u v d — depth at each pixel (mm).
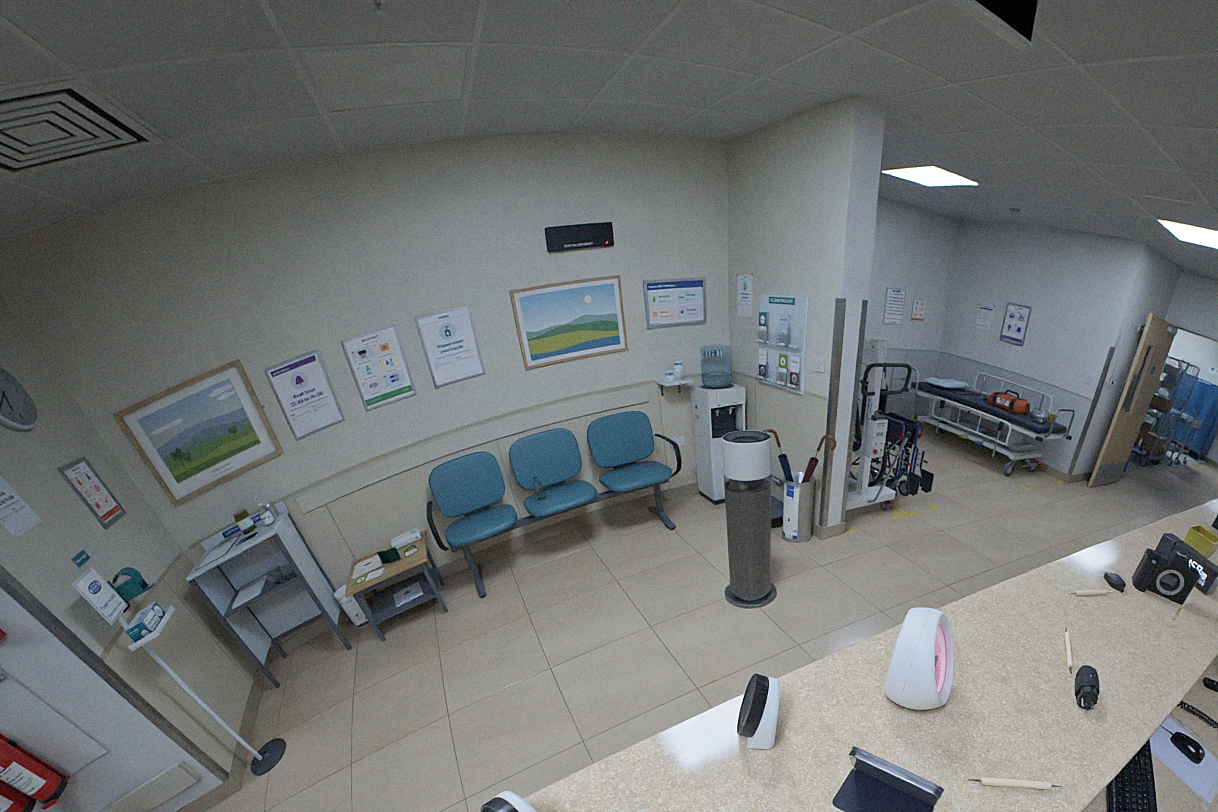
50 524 728
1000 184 2197
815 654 2480
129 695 1083
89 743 1001
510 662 2370
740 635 2554
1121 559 1028
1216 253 2117
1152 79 656
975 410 4378
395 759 1922
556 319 2213
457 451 2427
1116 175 1487
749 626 2606
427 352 1908
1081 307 3425
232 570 1825
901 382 5123
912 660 569
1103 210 2141
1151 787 1049
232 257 944
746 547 2433
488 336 2064
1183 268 2942
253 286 1089
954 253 4026
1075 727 652
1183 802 1045
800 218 1871
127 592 1078
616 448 2969
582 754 2009
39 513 680
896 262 3851
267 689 2182
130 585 1077
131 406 990
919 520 3603
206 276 918
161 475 1272
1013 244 3494
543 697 2214
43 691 786
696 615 2656
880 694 672
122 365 871
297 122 635
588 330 2375
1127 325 3290
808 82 1105
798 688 672
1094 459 4672
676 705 2214
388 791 1807
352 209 1144
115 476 1056
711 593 2800
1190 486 5645
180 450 1284
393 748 1962
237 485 1622
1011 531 3631
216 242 858
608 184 1747
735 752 597
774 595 2772
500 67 747
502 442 2585
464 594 2794
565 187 1647
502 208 1566
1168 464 6254
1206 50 465
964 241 3855
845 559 3119
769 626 2613
